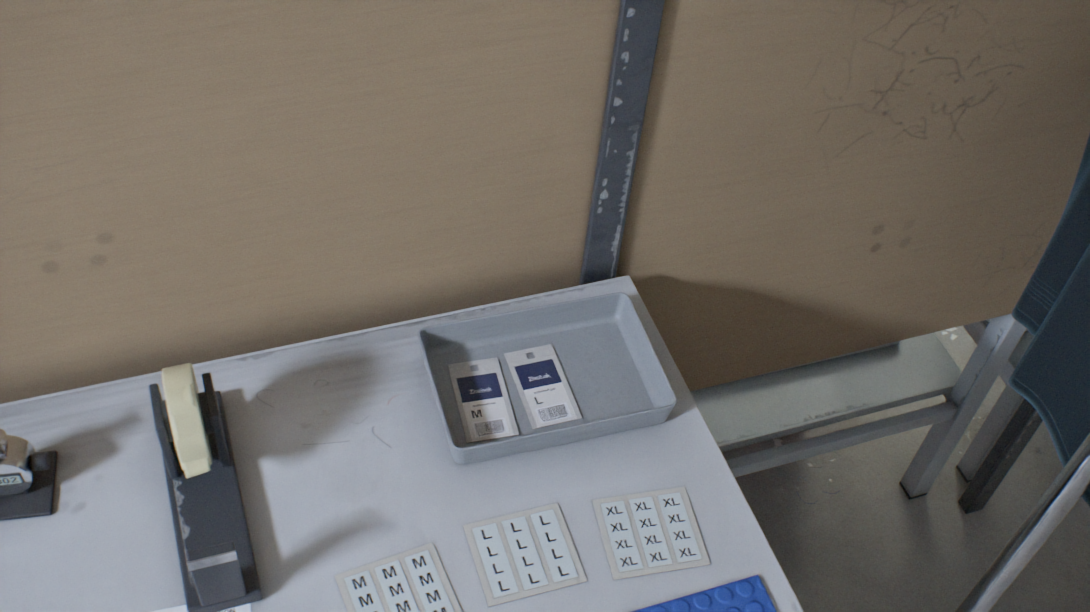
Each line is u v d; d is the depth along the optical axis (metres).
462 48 0.963
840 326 1.495
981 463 2.132
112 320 1.062
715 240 1.272
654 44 1.019
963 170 1.328
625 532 1.024
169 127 0.925
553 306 1.153
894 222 1.360
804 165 1.226
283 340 1.160
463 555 0.999
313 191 1.027
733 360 1.470
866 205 1.316
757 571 1.009
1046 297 1.258
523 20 0.962
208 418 0.971
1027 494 2.174
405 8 0.915
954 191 1.354
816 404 1.901
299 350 1.135
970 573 2.051
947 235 1.419
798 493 2.140
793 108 1.153
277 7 0.876
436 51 0.957
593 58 1.018
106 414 1.068
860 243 1.369
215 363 1.117
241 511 0.993
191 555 0.883
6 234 0.949
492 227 1.138
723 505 1.052
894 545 2.079
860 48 1.120
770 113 1.147
